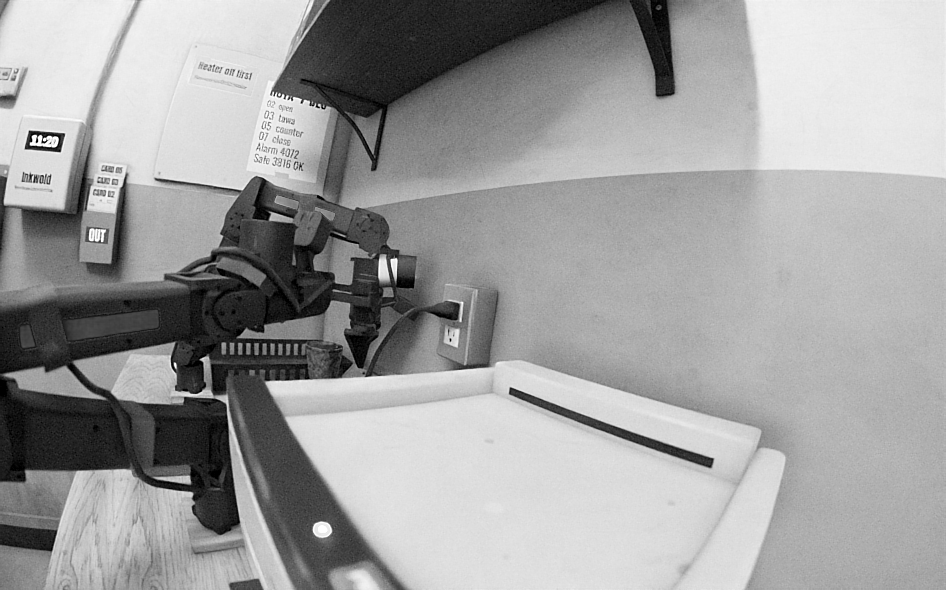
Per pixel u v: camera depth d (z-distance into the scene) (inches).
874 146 8.09
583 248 18.18
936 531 4.42
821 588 7.35
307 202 24.54
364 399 13.46
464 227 25.28
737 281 12.52
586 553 6.51
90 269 25.72
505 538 6.99
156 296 8.97
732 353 12.44
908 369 7.04
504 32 22.06
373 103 35.87
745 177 12.30
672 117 14.70
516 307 21.26
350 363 34.62
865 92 8.01
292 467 6.64
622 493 9.09
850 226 9.10
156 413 9.38
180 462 9.69
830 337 9.56
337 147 43.55
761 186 11.80
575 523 7.67
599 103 17.71
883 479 6.95
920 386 6.55
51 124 17.71
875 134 7.99
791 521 9.32
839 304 9.39
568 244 18.88
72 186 21.49
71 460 5.70
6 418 3.94
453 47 24.64
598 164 17.72
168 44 27.12
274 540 5.06
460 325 21.74
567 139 19.23
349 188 42.20
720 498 8.43
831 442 8.91
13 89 14.49
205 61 30.25
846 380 8.89
